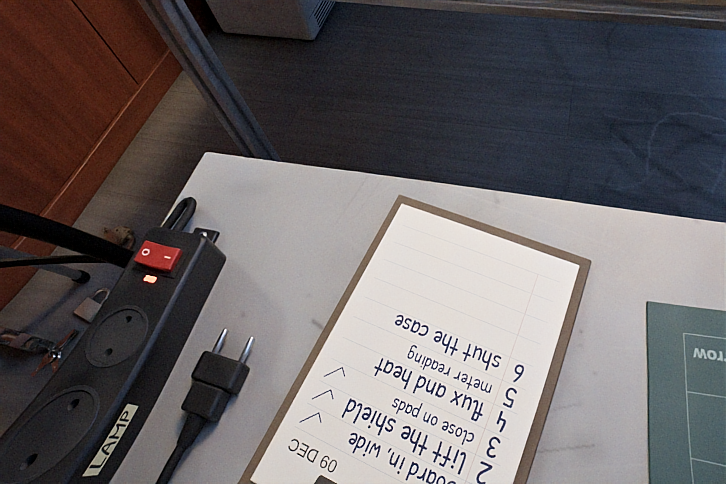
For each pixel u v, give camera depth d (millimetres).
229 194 441
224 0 1618
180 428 330
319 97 1550
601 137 1372
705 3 551
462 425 314
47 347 1116
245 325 369
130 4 1458
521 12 625
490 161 1353
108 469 314
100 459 307
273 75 1626
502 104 1473
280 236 412
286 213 425
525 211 407
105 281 1229
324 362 344
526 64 1564
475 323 352
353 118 1487
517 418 314
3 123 1161
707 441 299
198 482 311
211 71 882
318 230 412
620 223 394
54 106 1265
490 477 296
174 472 315
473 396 324
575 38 1617
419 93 1527
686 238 382
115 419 311
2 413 1078
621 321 350
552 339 342
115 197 1382
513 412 317
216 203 437
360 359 344
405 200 418
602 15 603
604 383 327
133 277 362
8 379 1115
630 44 1579
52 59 1248
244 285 389
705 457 294
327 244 404
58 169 1293
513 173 1324
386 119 1474
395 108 1497
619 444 305
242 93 1588
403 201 418
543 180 1303
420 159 1376
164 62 1594
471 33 1673
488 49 1620
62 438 305
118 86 1448
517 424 312
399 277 377
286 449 313
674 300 355
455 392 326
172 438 327
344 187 436
